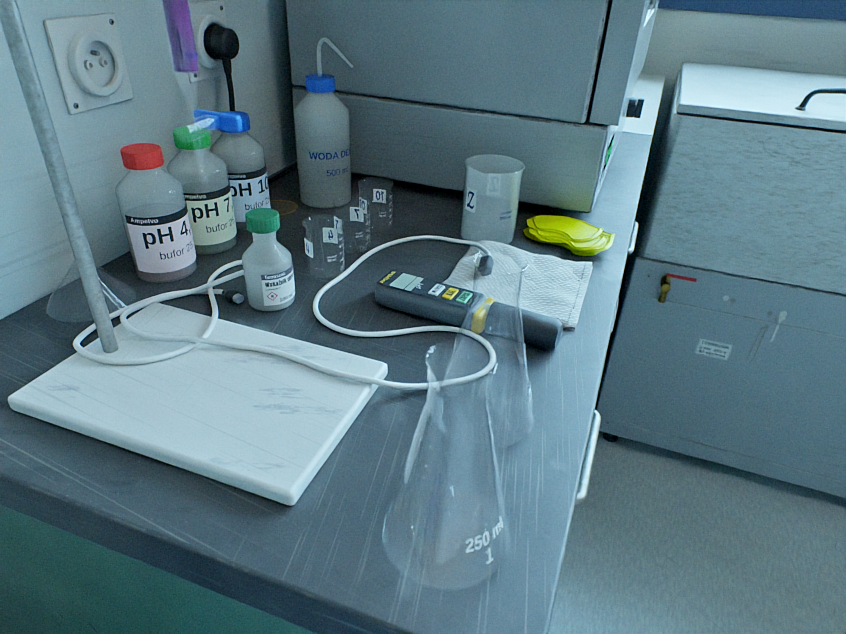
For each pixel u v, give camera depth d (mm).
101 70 617
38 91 402
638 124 1291
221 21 750
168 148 733
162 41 688
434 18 761
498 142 810
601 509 1555
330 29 815
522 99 772
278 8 874
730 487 1638
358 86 841
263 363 511
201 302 616
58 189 435
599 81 732
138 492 409
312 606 355
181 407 461
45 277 616
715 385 1526
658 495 1603
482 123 805
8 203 562
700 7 1656
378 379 494
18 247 581
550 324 553
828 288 1317
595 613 1315
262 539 381
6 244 569
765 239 1312
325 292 643
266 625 415
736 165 1260
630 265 1707
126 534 394
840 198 1224
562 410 497
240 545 377
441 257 724
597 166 780
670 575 1402
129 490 410
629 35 697
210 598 425
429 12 759
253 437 437
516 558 377
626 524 1519
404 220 813
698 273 1399
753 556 1457
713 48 1702
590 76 731
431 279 677
